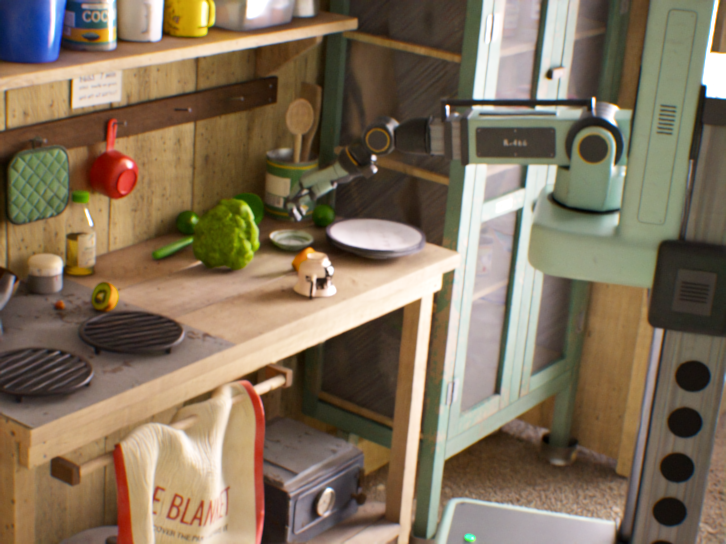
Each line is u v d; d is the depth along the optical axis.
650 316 2.671
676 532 2.823
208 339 2.664
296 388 3.791
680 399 2.730
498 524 3.277
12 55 2.543
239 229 2.964
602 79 3.745
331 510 3.381
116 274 2.945
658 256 2.634
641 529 2.834
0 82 2.438
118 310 2.761
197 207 3.271
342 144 3.513
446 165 3.345
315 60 3.478
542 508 3.904
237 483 2.718
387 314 3.555
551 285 3.843
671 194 2.608
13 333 2.621
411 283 3.094
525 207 3.574
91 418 2.383
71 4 2.655
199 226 2.978
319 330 2.911
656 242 2.641
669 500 2.803
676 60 2.527
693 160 2.583
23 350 2.512
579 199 2.766
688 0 2.491
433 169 3.393
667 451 2.770
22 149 2.770
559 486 4.029
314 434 3.469
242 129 3.325
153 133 3.088
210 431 2.593
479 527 3.258
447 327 3.428
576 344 4.044
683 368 2.708
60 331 2.646
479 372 3.937
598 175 2.743
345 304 2.909
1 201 2.794
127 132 2.989
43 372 2.476
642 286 2.670
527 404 3.893
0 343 2.575
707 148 2.575
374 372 3.625
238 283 2.952
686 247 2.616
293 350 2.855
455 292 3.405
